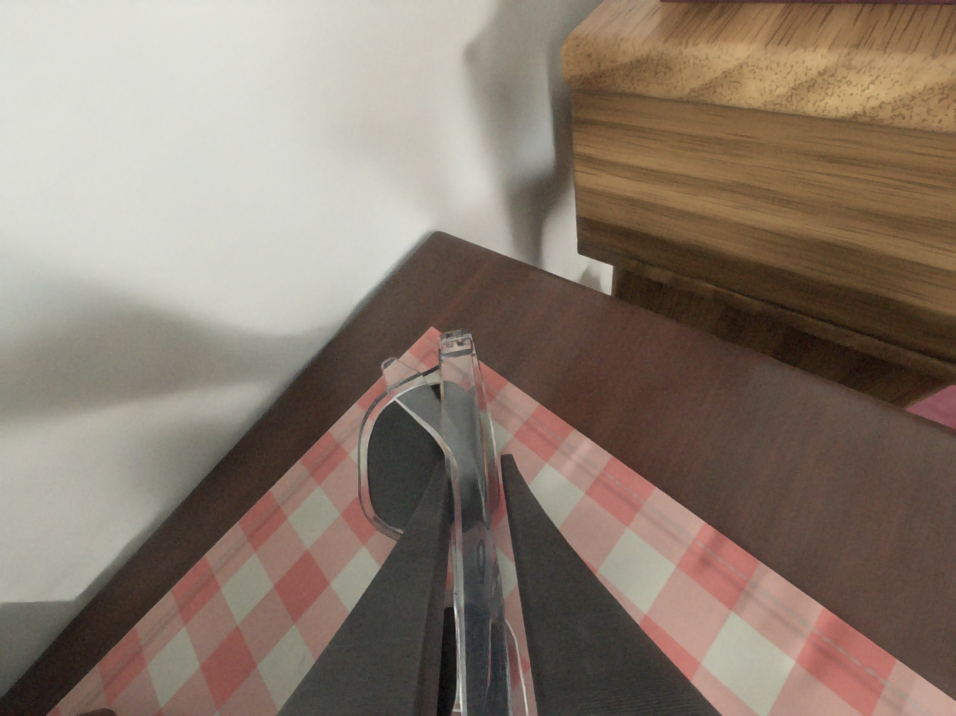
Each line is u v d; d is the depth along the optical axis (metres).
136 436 0.131
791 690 0.084
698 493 0.109
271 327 0.154
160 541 0.141
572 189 0.305
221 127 0.113
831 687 0.083
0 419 0.102
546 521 0.081
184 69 0.101
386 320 0.170
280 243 0.142
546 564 0.069
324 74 0.129
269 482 0.143
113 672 0.120
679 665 0.091
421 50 0.152
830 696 0.082
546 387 0.136
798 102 0.111
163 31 0.095
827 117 0.111
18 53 0.080
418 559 0.073
